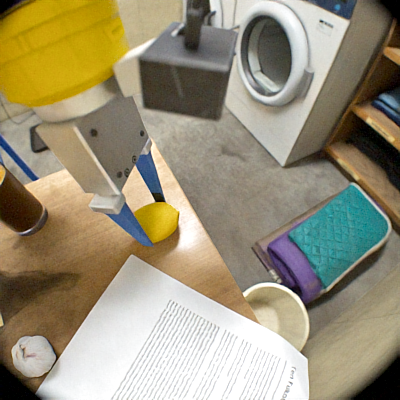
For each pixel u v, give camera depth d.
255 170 1.406
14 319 0.262
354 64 0.904
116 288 0.289
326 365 0.567
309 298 0.855
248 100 1.437
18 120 1.688
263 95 1.226
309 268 0.859
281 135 1.290
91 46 0.117
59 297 0.282
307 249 0.873
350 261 0.869
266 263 1.088
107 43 0.125
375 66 0.912
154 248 0.321
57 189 0.375
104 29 0.120
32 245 0.320
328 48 0.815
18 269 0.299
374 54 0.911
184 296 0.285
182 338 0.258
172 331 0.262
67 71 0.116
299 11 0.847
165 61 0.106
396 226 1.156
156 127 1.617
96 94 0.143
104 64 0.128
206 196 1.301
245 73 1.288
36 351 0.214
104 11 0.115
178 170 1.404
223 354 0.249
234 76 1.464
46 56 0.107
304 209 1.256
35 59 0.106
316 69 0.908
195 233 0.333
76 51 0.113
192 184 1.347
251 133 1.586
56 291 0.286
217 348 0.252
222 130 1.602
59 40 0.105
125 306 0.277
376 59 0.893
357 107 1.084
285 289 0.818
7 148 0.854
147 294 0.286
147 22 1.662
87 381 0.228
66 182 0.383
